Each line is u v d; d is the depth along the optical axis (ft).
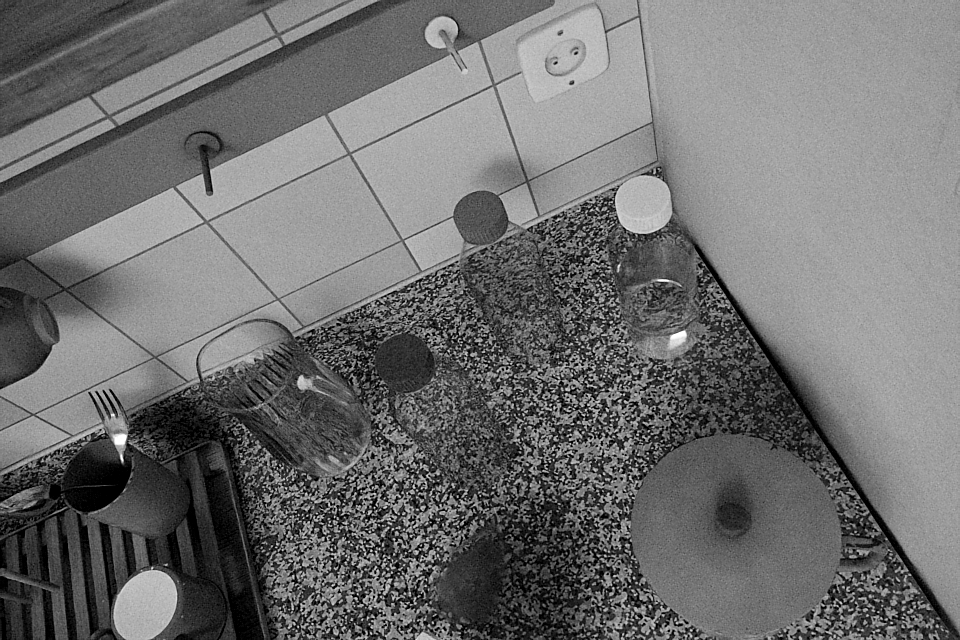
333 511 3.185
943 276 1.672
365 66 2.354
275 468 3.333
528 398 3.206
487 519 3.023
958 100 1.349
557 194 3.188
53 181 2.291
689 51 2.467
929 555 2.479
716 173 2.748
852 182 1.861
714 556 2.286
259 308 3.101
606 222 3.364
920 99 1.472
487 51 2.539
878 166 1.719
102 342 2.949
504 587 2.895
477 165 2.911
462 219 2.616
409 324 3.440
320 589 3.053
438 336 3.435
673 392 3.075
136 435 3.380
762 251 2.665
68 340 2.881
